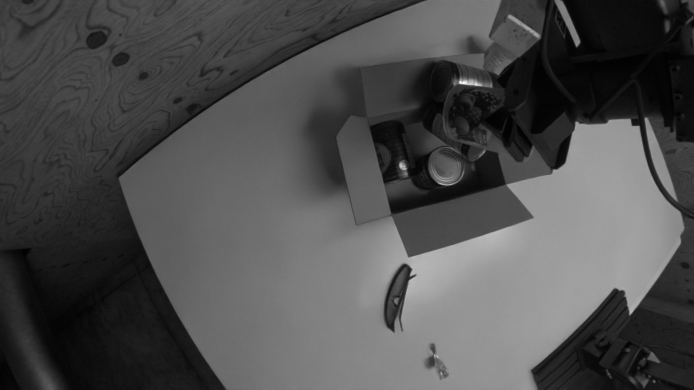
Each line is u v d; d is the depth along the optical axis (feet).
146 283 4.442
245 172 1.825
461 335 1.764
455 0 1.956
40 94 0.816
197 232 1.791
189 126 1.844
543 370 1.640
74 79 0.923
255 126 1.849
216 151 1.833
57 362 1.422
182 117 1.906
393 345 1.755
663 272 2.719
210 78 1.712
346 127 1.370
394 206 1.812
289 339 1.749
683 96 0.252
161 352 4.341
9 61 0.575
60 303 3.563
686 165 1.947
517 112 0.565
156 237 1.782
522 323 1.772
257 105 1.860
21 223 1.344
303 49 2.033
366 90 1.405
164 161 1.823
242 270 1.778
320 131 1.851
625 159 1.885
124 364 4.282
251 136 1.844
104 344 4.300
